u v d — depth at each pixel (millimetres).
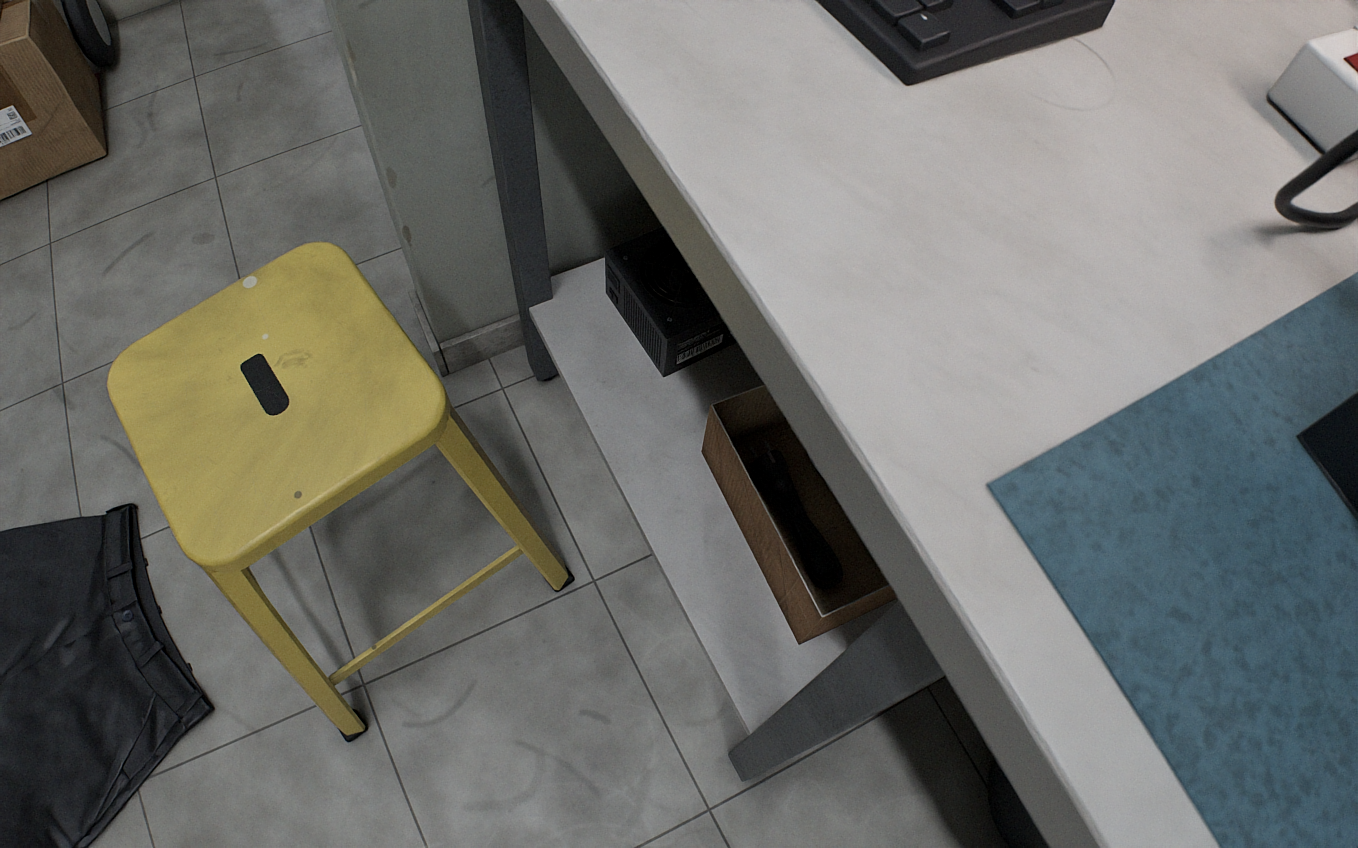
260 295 727
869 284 287
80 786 898
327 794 940
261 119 1458
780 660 870
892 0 342
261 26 1592
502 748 987
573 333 1043
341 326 717
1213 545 248
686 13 353
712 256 298
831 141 320
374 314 726
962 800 996
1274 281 308
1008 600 237
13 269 1262
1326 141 346
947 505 250
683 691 1039
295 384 687
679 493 952
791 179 308
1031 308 289
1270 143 352
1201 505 254
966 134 330
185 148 1414
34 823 866
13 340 1196
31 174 1323
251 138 1434
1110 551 244
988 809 992
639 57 336
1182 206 323
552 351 1028
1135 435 265
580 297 1070
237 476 643
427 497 1134
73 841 862
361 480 660
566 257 1153
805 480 970
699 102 325
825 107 329
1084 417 269
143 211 1338
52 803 880
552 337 1038
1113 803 210
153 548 1061
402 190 903
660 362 1003
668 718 1021
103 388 1170
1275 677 228
